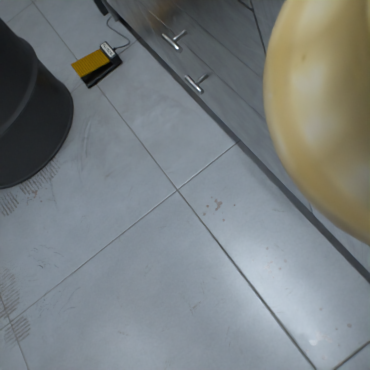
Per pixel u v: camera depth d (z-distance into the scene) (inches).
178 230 48.92
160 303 46.07
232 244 46.12
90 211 54.04
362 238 4.12
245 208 47.32
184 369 42.46
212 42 28.57
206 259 46.39
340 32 3.10
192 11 27.67
